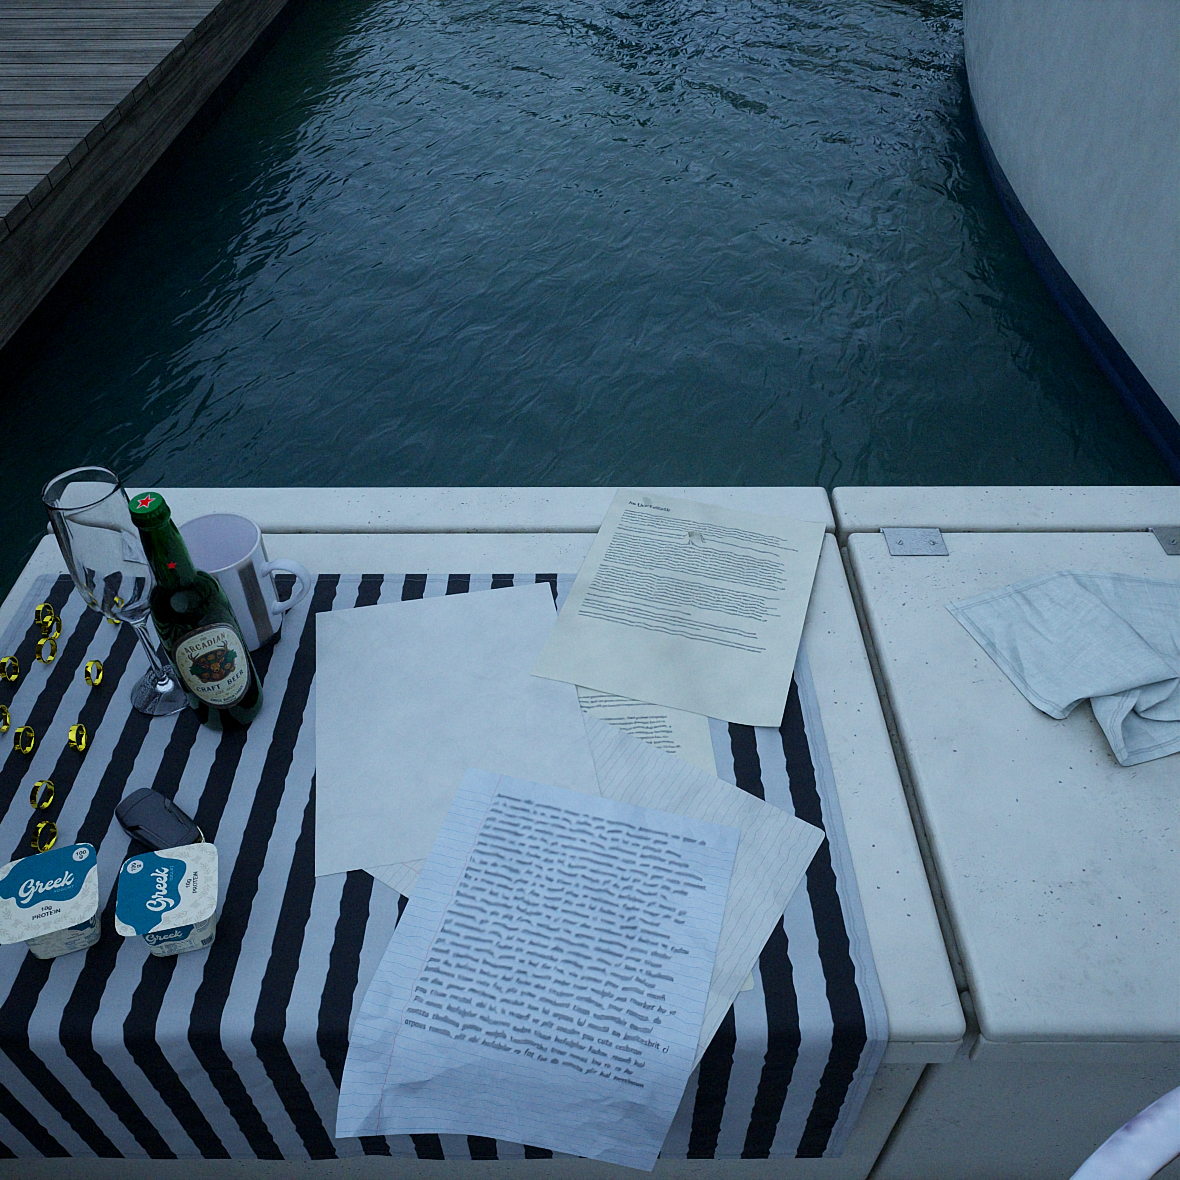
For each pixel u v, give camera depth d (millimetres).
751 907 721
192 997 675
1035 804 786
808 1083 704
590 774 804
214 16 4151
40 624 915
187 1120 747
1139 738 831
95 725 845
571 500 1063
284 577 976
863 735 836
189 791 796
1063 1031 662
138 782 803
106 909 723
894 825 773
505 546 1010
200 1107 732
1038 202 3212
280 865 748
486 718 845
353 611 941
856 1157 877
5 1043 665
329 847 758
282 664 894
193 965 692
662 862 746
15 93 3387
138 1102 724
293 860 751
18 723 846
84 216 3129
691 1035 657
